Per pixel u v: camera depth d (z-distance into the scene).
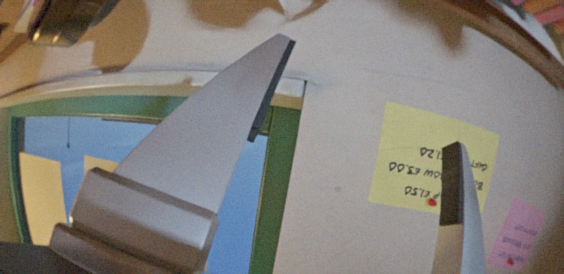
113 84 0.264
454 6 0.152
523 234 0.205
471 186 0.066
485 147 0.196
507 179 0.216
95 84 0.269
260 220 0.435
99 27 0.257
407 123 0.210
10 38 0.241
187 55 0.250
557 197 0.195
